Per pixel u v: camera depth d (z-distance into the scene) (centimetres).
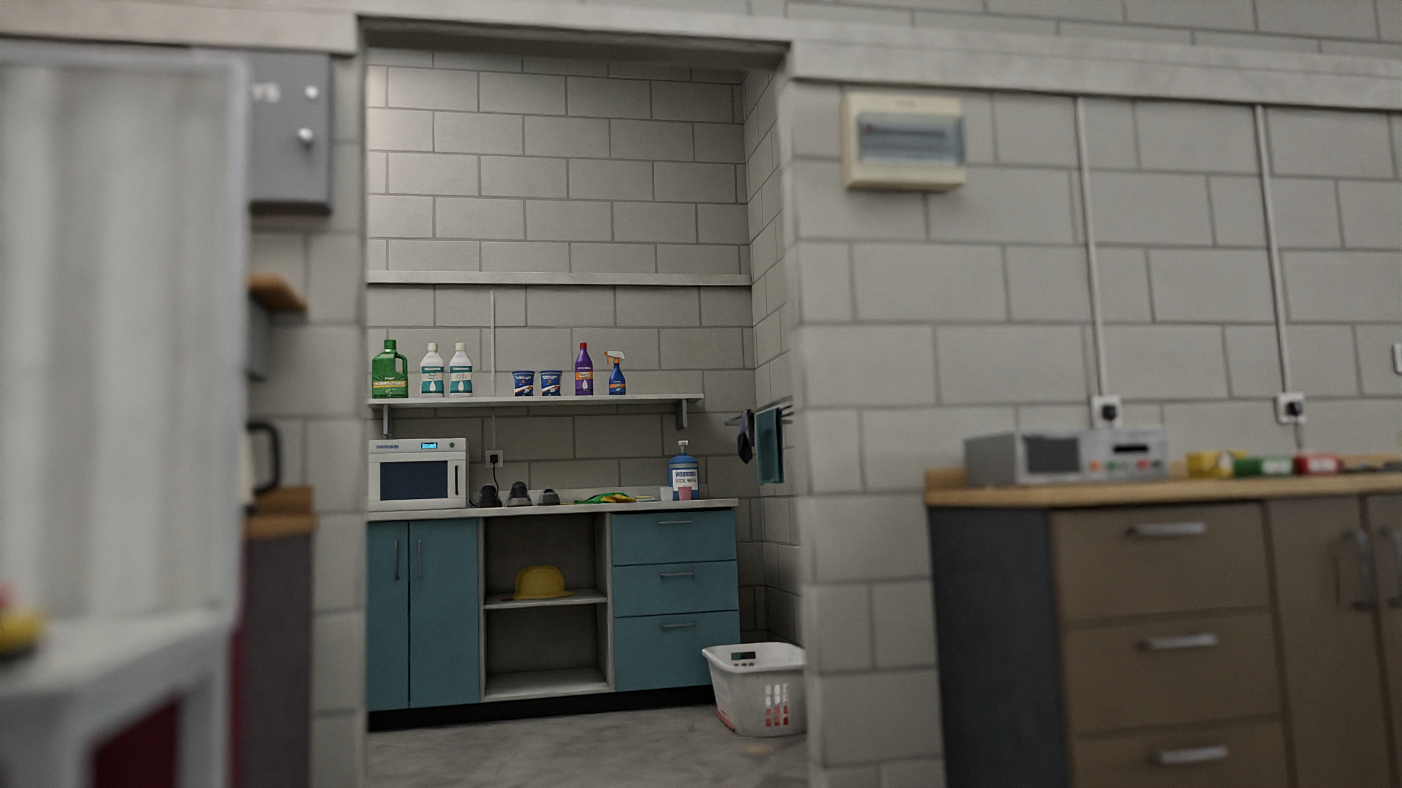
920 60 266.1
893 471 253.2
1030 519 203.4
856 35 263.1
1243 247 284.0
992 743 220.8
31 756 88.9
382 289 475.7
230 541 147.8
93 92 154.0
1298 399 279.9
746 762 330.6
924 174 257.0
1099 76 277.2
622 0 253.8
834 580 246.5
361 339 233.4
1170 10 288.7
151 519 149.2
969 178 268.3
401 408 470.7
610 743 363.8
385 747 371.0
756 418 422.2
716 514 432.8
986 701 223.3
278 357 225.8
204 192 156.2
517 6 244.6
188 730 139.9
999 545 216.4
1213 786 195.1
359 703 221.6
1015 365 264.2
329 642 220.6
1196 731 195.8
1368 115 299.1
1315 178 292.3
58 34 221.7
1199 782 194.6
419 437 470.8
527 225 494.2
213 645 138.9
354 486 225.7
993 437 232.5
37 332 149.3
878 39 264.3
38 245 150.7
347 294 230.7
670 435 496.0
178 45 228.6
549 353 488.6
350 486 225.5
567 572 475.8
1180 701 195.9
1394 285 293.2
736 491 499.6
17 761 88.6
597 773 324.1
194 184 155.6
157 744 157.8
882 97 257.3
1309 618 204.3
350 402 227.8
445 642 403.0
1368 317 289.8
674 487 471.8
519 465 478.9
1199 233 281.3
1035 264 269.3
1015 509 209.4
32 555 145.7
